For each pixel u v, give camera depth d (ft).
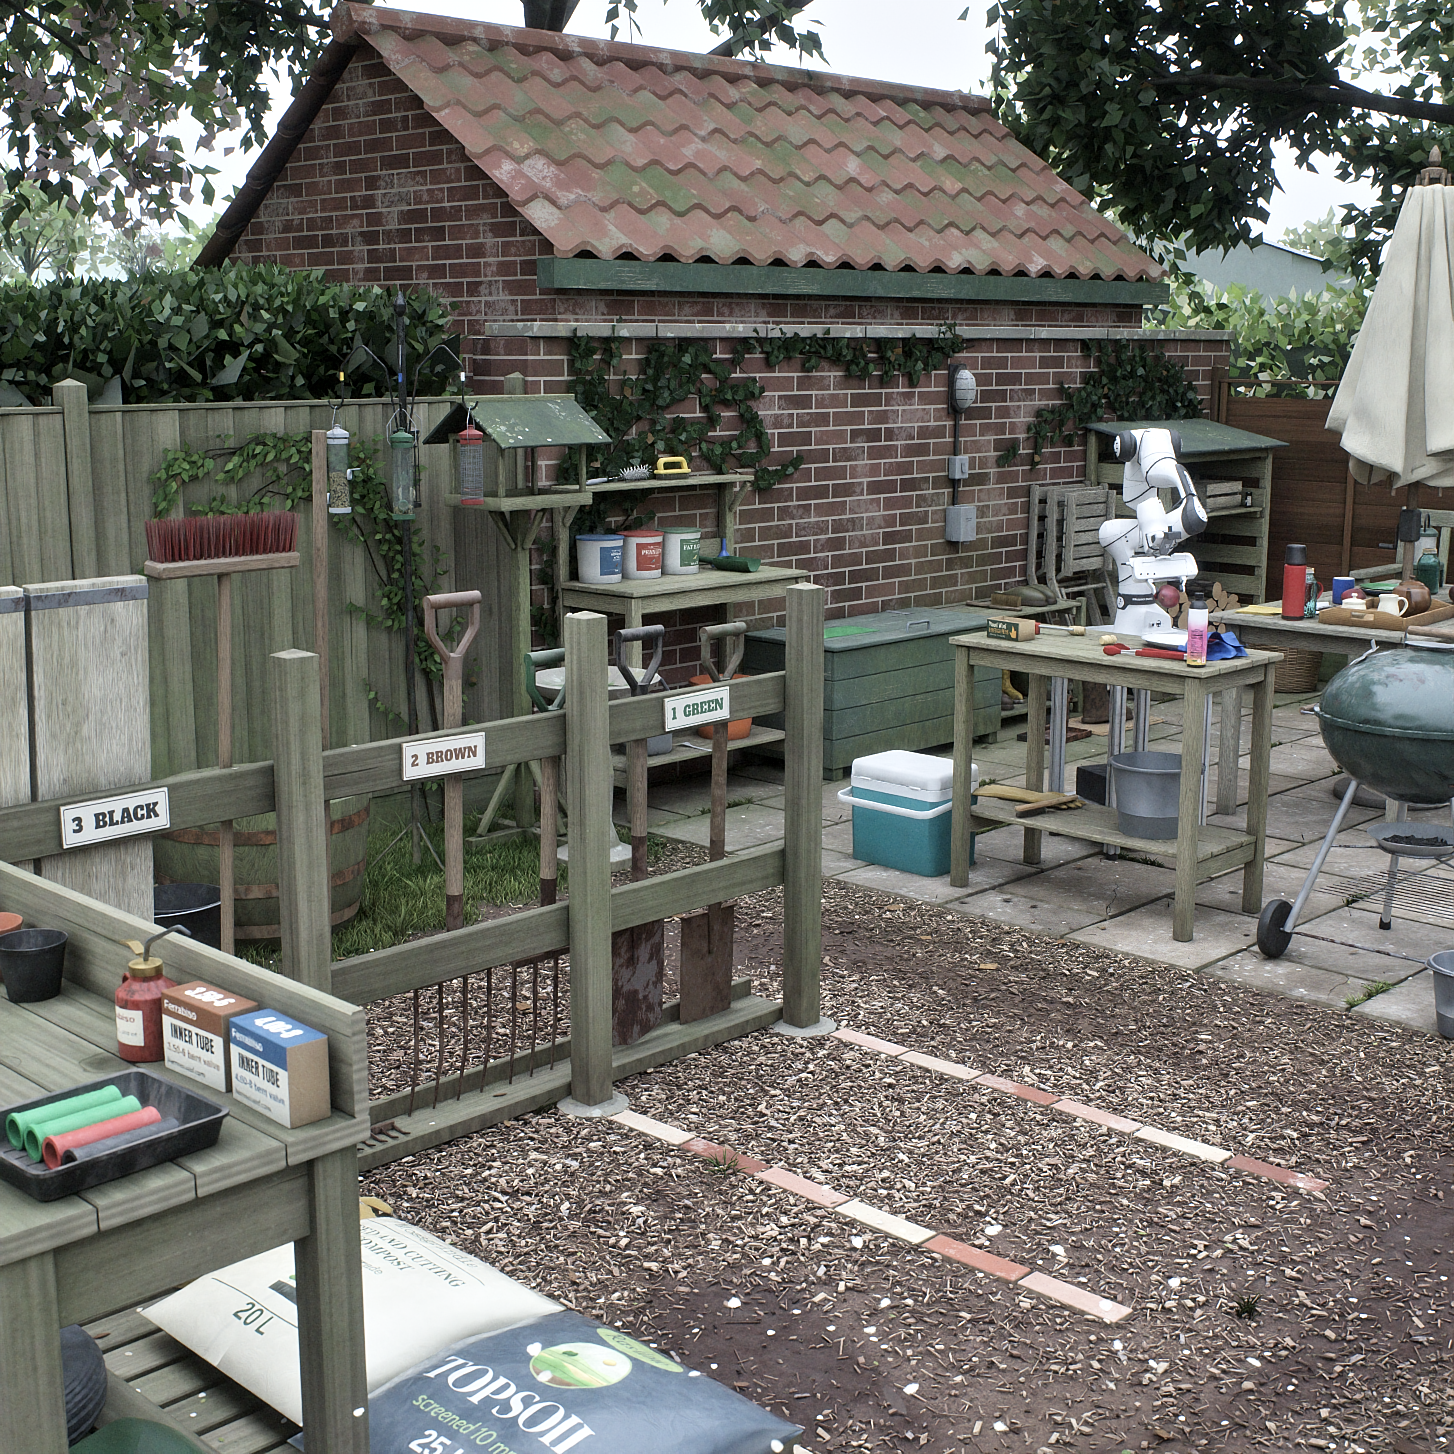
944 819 20.478
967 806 20.007
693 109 29.046
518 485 22.784
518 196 24.319
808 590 15.208
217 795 11.901
